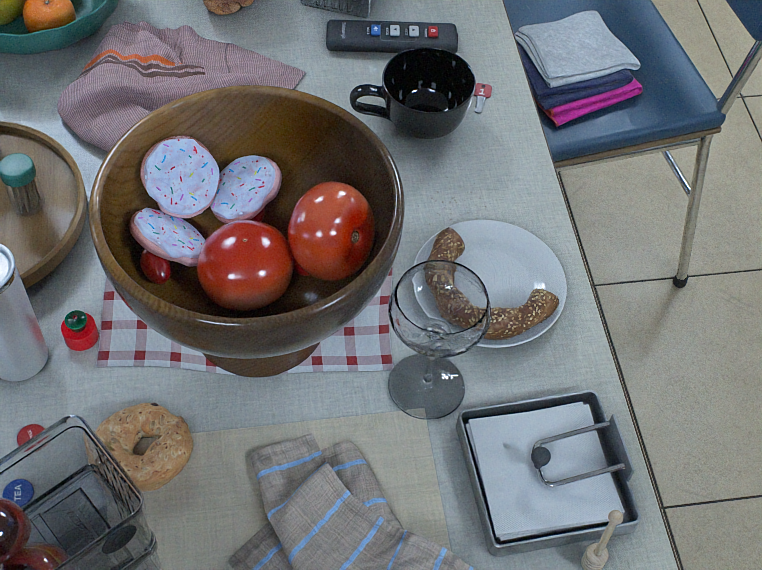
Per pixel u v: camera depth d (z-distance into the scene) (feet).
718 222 7.209
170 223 3.367
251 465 3.400
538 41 5.671
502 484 3.328
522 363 3.666
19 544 2.748
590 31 5.731
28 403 3.495
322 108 3.416
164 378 3.570
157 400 3.522
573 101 5.500
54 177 3.931
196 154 3.406
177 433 3.349
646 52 5.822
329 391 3.570
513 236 3.916
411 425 3.506
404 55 4.188
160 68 4.245
